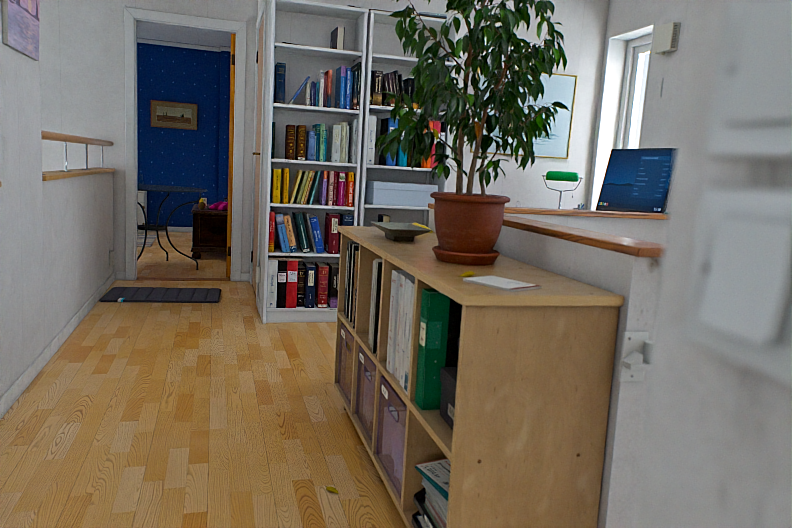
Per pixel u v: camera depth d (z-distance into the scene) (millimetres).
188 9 5207
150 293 4892
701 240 345
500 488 1482
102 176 4733
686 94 371
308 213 4469
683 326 369
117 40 5105
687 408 365
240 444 2415
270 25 4032
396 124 4266
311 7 4063
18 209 2724
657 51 4212
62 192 3499
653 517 392
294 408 2795
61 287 3520
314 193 4184
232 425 2582
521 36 4694
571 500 1539
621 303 1478
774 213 302
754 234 306
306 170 4422
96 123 5151
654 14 4343
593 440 1531
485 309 1406
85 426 2503
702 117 359
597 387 1512
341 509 2004
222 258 6840
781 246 292
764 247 301
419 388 1733
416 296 1741
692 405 362
